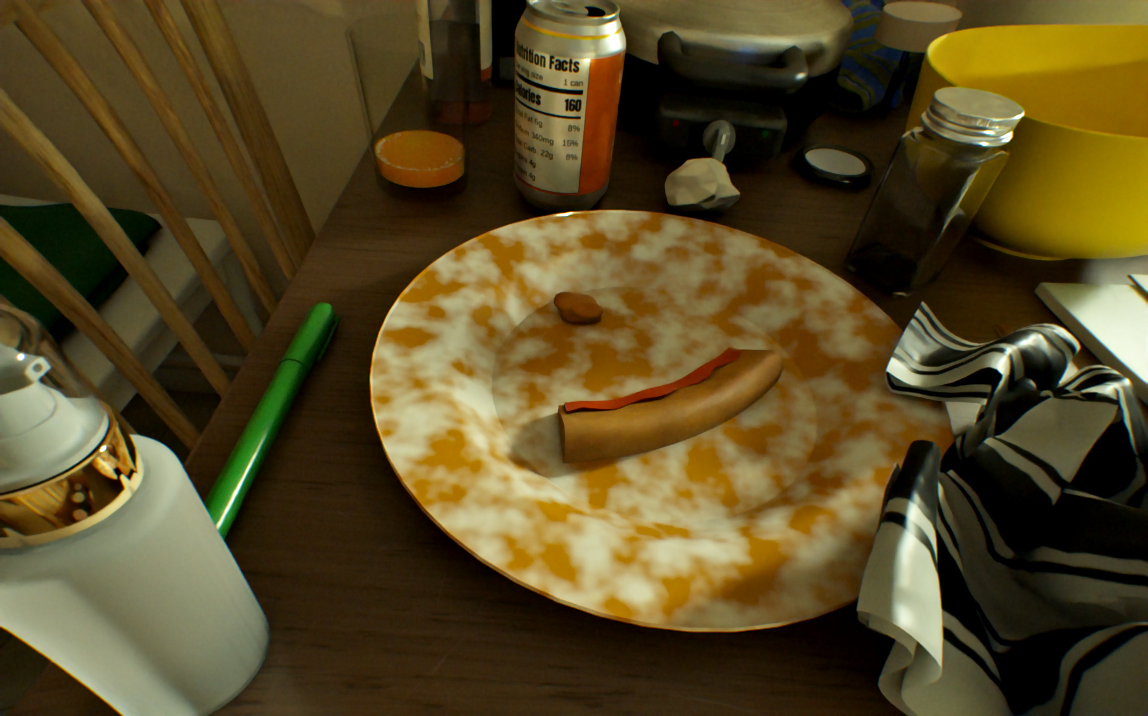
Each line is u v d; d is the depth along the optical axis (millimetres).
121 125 481
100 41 838
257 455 263
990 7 584
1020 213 392
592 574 224
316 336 315
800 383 330
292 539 248
